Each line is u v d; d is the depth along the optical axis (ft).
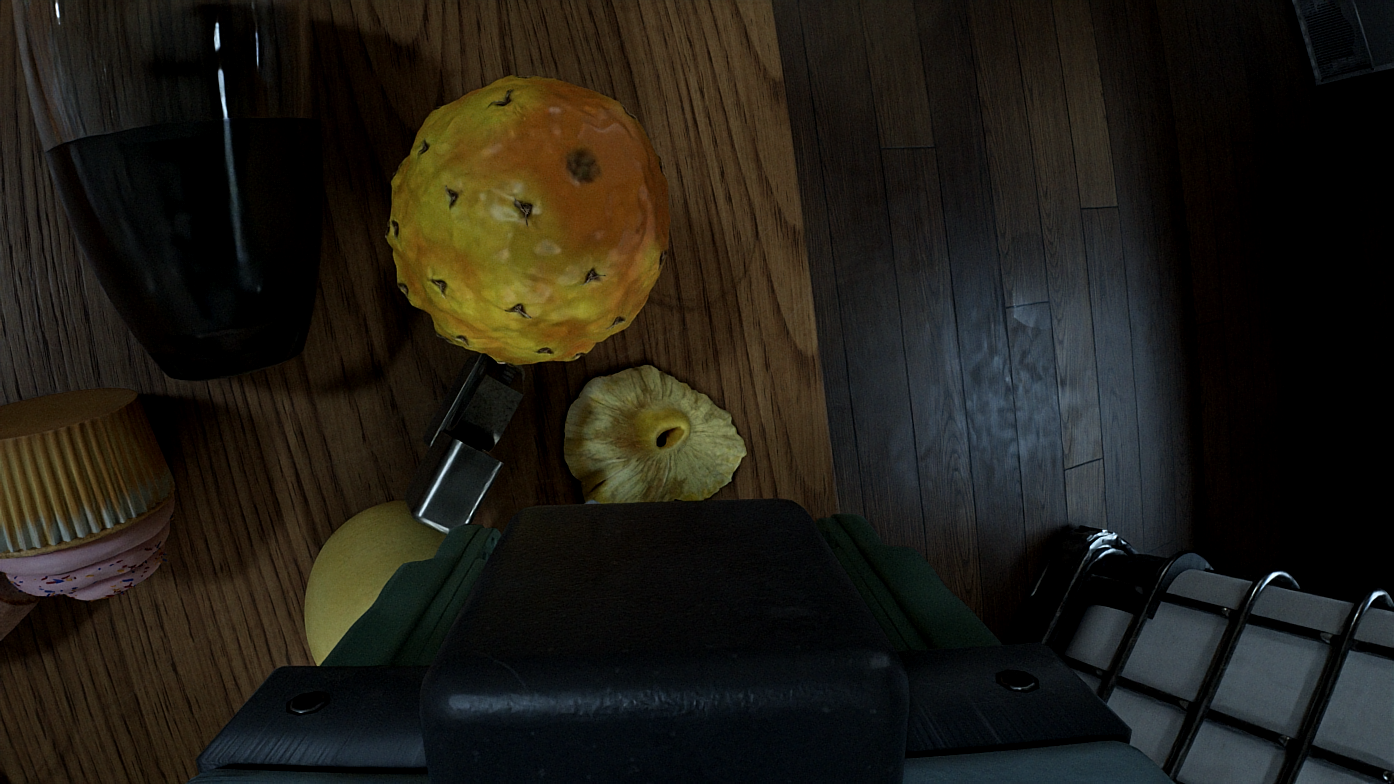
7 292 0.711
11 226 0.709
